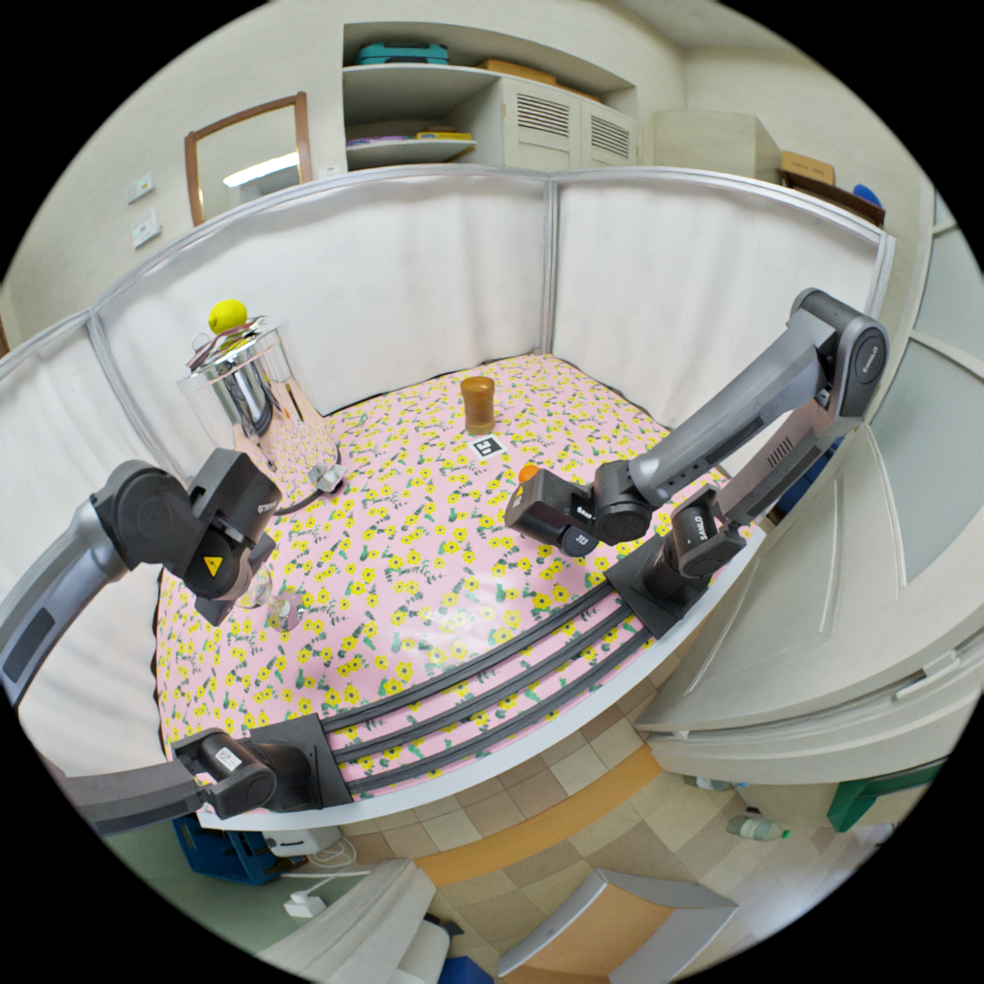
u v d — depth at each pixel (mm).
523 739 297
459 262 702
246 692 299
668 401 683
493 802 624
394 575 467
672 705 651
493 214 639
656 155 789
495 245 714
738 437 188
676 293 530
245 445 418
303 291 564
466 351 911
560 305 874
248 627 378
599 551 488
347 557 488
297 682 329
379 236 560
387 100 521
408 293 707
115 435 335
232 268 408
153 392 436
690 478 230
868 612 176
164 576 416
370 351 774
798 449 180
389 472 632
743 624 660
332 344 703
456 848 482
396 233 574
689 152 640
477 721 314
